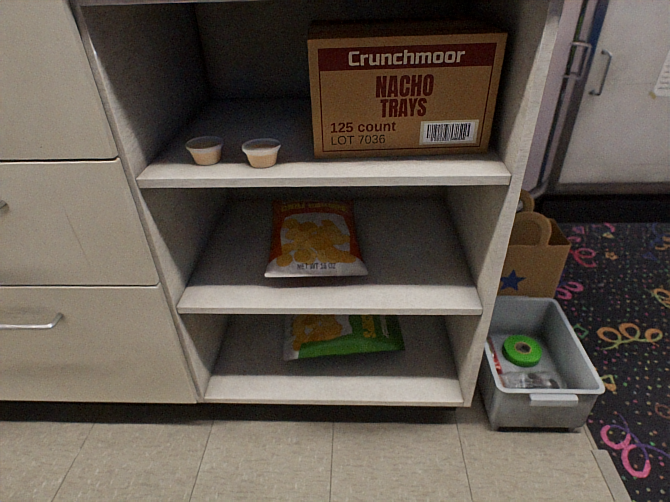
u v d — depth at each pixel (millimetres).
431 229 1088
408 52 667
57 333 904
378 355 1129
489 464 1006
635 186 1734
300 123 919
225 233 1101
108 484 994
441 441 1056
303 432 1087
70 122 646
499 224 752
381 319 1131
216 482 991
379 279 933
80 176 696
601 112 1585
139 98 734
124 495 973
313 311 872
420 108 715
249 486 981
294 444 1061
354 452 1040
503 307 1224
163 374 964
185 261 930
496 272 795
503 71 730
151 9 777
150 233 776
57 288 833
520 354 1191
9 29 577
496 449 1035
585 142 1650
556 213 1815
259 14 985
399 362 1108
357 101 707
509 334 1281
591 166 1703
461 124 731
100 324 884
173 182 722
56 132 656
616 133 1626
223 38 1016
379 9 970
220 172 730
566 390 963
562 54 1417
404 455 1030
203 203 1040
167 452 1054
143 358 937
